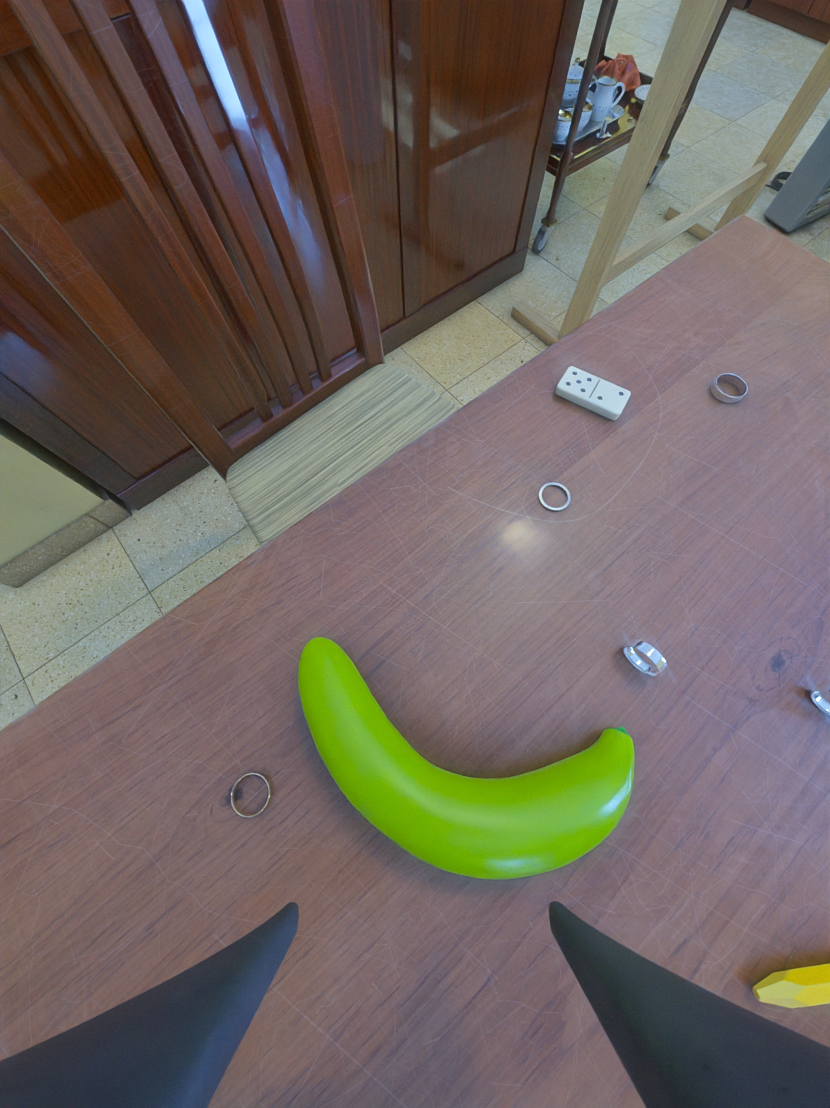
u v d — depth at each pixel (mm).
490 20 770
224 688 220
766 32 2064
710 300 322
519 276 1399
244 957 82
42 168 549
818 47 2003
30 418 759
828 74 1026
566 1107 160
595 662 223
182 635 231
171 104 579
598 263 1001
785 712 213
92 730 213
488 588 239
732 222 358
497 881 188
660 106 729
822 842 192
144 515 1083
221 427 1077
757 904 183
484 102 885
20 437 821
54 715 216
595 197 1556
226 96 339
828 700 214
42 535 963
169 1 513
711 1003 65
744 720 211
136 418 905
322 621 233
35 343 687
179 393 469
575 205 1539
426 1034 169
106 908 185
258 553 248
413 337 1295
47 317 672
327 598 238
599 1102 161
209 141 349
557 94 979
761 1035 58
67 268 342
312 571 244
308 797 201
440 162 924
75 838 196
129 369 421
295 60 354
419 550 248
